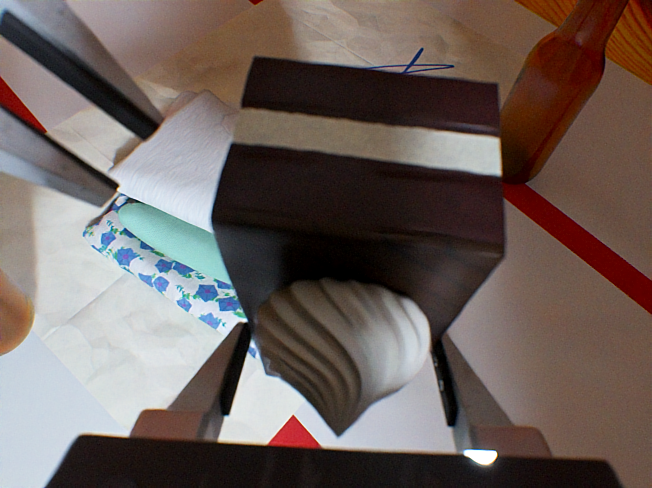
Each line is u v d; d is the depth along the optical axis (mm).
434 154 94
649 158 510
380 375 91
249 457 85
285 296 98
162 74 524
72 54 89
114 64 93
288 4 600
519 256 437
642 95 560
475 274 91
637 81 573
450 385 125
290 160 92
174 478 80
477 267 88
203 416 107
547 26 615
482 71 561
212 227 89
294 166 91
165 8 582
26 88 502
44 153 82
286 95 100
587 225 460
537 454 98
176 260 395
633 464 353
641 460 354
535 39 599
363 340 88
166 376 363
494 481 81
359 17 596
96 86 92
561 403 372
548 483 80
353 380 91
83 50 89
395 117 97
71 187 87
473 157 94
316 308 91
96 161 459
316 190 89
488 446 100
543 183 482
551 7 608
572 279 429
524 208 465
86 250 411
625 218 467
